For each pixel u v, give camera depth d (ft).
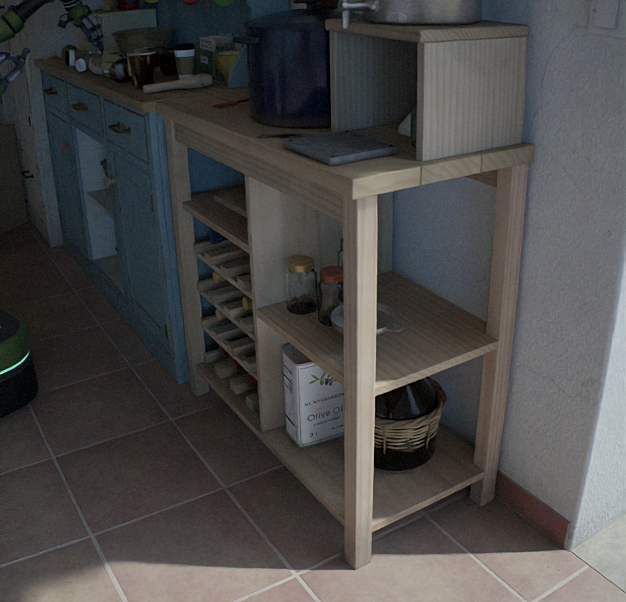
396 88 5.176
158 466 6.433
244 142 5.053
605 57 4.073
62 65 9.249
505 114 4.543
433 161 4.329
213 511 5.890
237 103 6.067
